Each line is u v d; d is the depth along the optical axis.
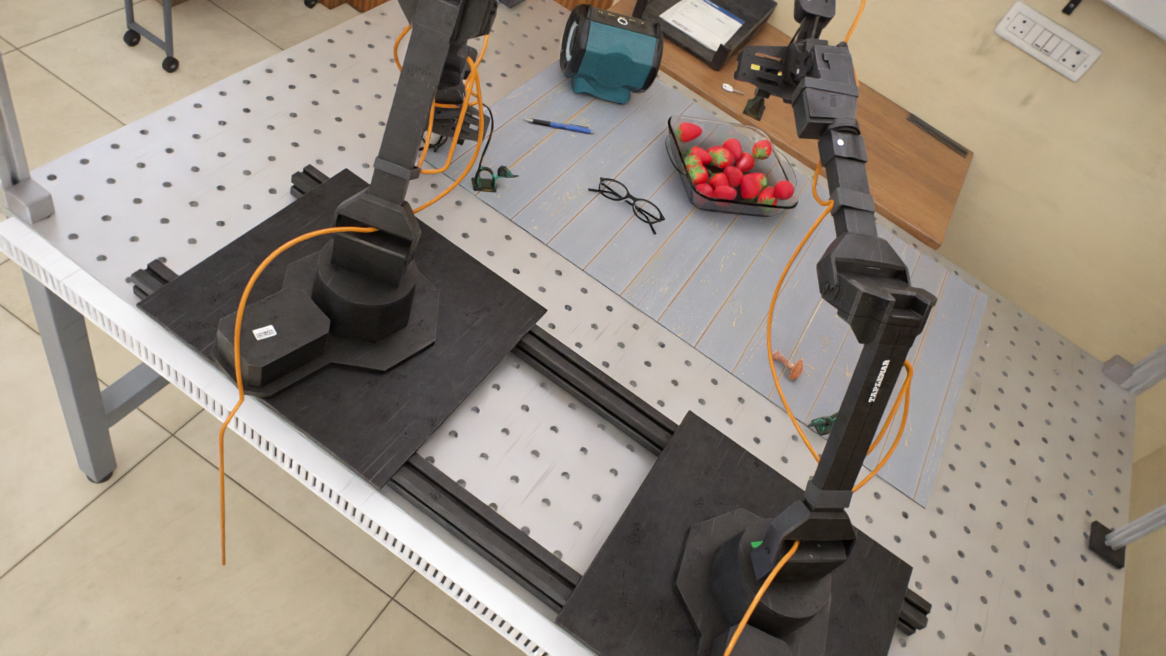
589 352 1.249
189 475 1.747
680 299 1.379
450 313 1.148
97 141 1.184
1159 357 1.580
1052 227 2.120
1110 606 1.286
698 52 1.938
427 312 1.124
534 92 1.593
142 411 1.796
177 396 1.843
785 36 2.144
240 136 1.281
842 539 0.933
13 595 1.508
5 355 1.770
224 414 1.028
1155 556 2.074
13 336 1.801
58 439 1.702
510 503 1.055
